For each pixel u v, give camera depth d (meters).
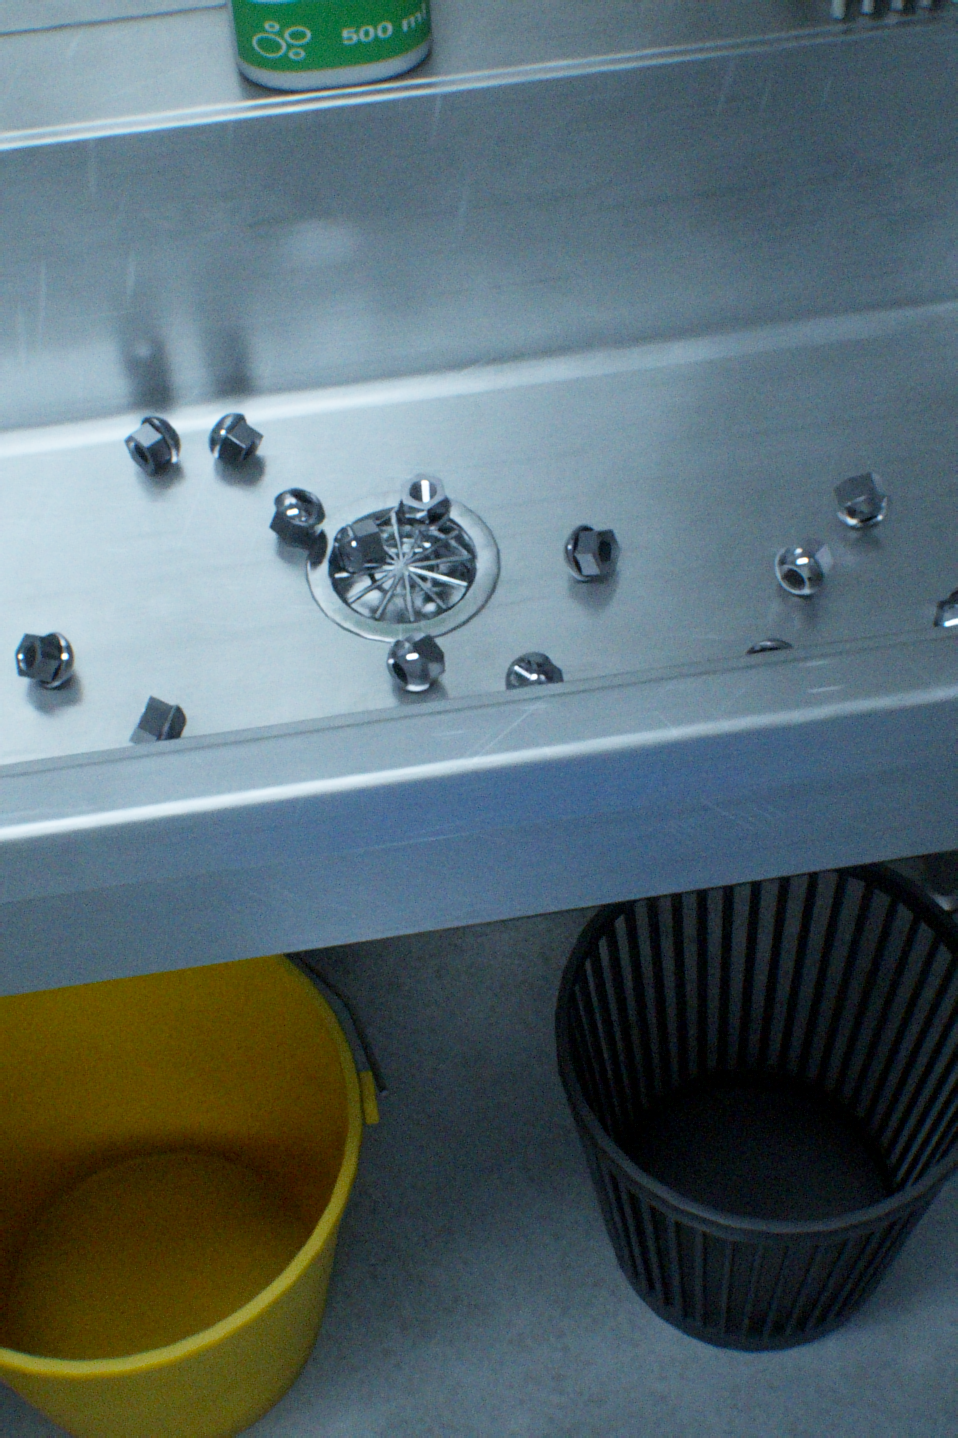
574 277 1.150
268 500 1.147
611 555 1.108
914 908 1.502
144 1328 1.627
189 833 0.859
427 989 1.770
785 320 1.192
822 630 1.097
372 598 1.139
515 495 1.145
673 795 0.889
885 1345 1.612
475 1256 1.654
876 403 1.172
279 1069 1.568
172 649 1.100
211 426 1.173
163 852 0.866
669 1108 1.707
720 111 1.087
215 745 0.863
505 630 1.101
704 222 1.137
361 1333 1.626
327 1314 1.634
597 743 0.860
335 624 1.105
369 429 1.171
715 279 1.166
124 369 1.150
